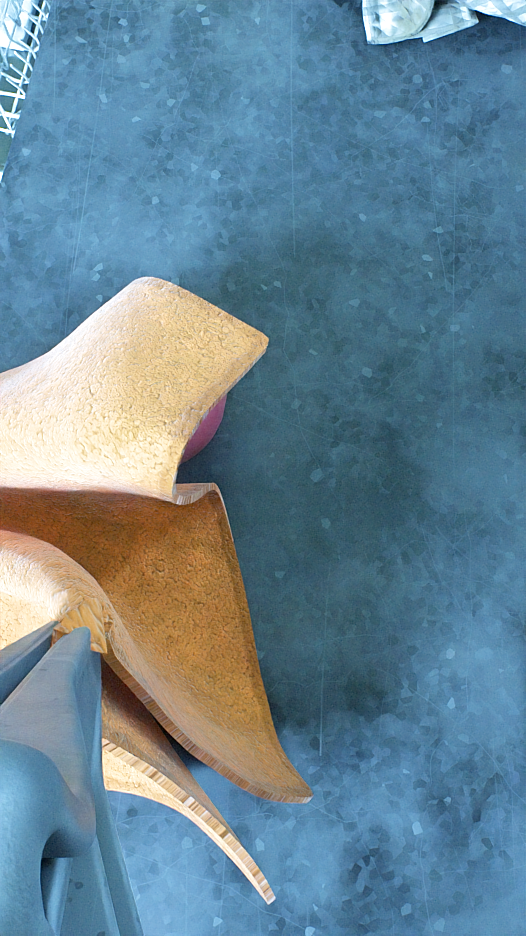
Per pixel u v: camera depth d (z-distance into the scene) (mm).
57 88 292
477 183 291
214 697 242
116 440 174
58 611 143
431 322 279
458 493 267
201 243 282
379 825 245
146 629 247
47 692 101
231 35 300
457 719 252
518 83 300
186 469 265
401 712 252
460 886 242
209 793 245
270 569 259
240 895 239
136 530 256
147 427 174
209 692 243
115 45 297
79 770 73
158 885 239
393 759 249
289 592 258
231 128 292
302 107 294
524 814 247
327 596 258
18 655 120
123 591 252
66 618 138
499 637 257
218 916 238
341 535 262
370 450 269
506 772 249
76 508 250
